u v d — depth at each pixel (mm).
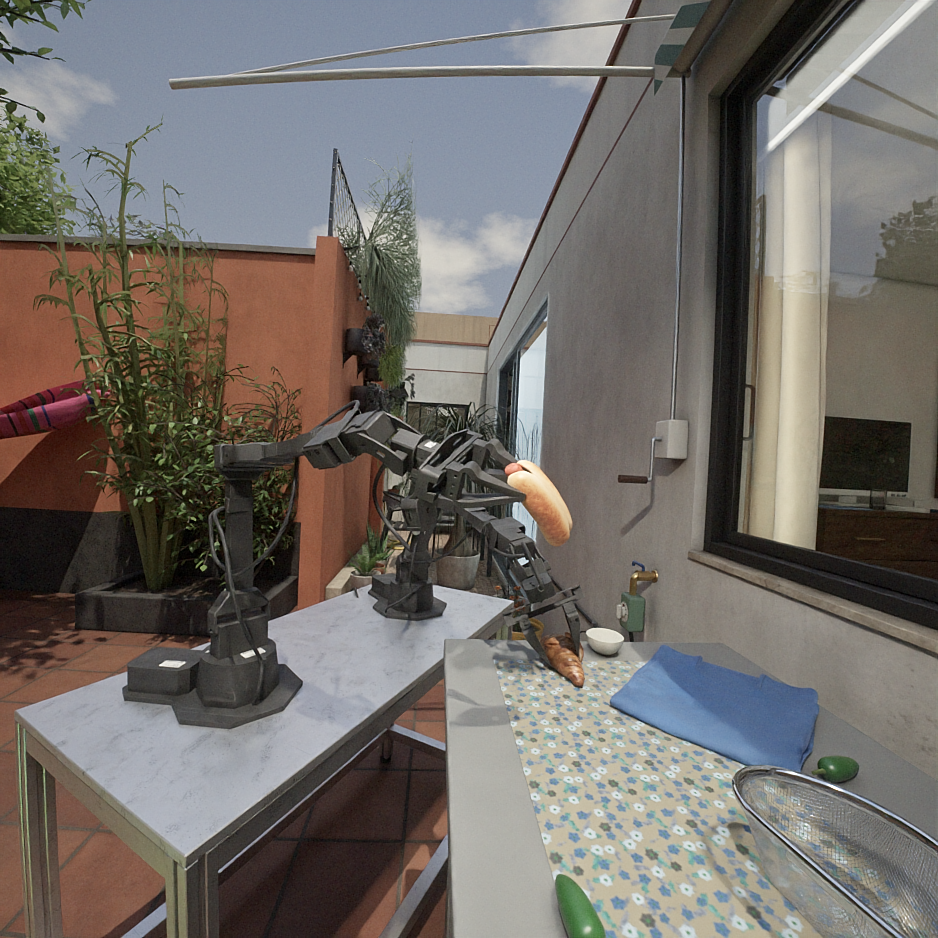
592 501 1915
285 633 1023
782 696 677
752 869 376
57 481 3019
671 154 1335
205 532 2782
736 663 819
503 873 370
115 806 497
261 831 524
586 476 2010
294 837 1201
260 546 2682
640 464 1472
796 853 306
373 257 3141
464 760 518
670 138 1344
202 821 478
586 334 2106
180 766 563
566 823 427
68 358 3012
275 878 1071
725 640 988
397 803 1356
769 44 950
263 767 575
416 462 542
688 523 1169
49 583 3024
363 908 1011
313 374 2979
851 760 499
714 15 1032
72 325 3010
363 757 1411
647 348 1459
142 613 2475
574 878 366
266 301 3097
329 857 1145
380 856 1160
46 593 2993
